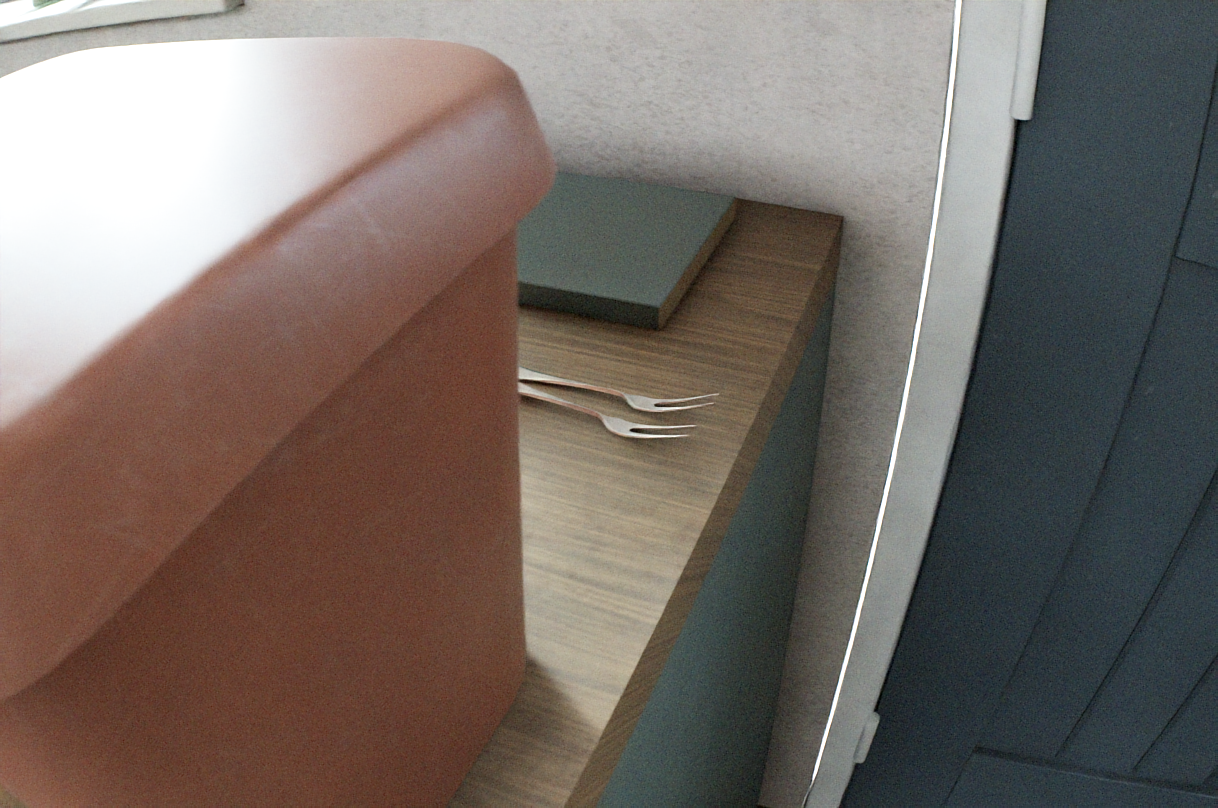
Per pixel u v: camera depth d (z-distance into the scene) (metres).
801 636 0.894
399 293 0.163
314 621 0.177
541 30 0.608
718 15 0.554
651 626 0.344
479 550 0.247
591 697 0.318
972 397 0.676
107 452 0.110
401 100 0.181
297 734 0.180
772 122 0.587
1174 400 0.611
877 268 0.621
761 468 0.494
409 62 0.204
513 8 0.605
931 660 0.875
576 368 0.477
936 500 0.813
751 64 0.567
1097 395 0.627
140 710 0.131
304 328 0.143
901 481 0.751
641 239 0.552
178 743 0.142
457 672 0.256
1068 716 0.866
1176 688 0.780
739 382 0.462
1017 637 0.809
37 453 0.100
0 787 0.270
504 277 0.216
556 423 0.442
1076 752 0.897
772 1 0.534
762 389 0.457
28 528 0.099
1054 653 0.818
